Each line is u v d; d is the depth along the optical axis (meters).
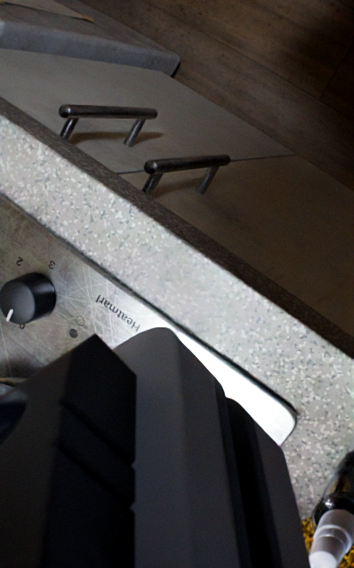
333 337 0.458
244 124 1.192
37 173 0.511
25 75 0.781
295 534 0.052
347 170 1.315
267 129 1.362
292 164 1.091
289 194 0.899
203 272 0.473
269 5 1.309
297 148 1.346
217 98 1.390
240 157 0.944
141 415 0.051
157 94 1.049
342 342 0.458
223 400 0.057
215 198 0.717
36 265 0.519
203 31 1.373
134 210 0.485
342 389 0.449
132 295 0.492
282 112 1.343
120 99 0.900
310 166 1.159
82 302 0.508
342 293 0.657
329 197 1.015
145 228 0.484
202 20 1.369
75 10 1.247
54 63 0.906
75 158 0.510
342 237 0.846
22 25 0.892
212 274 0.471
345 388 0.448
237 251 0.611
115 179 0.513
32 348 0.535
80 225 0.504
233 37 1.351
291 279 0.618
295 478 0.474
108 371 0.052
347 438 0.454
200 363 0.058
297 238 0.740
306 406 0.461
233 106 1.380
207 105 1.177
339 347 0.448
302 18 1.289
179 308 0.485
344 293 0.660
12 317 0.504
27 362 0.540
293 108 1.333
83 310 0.509
